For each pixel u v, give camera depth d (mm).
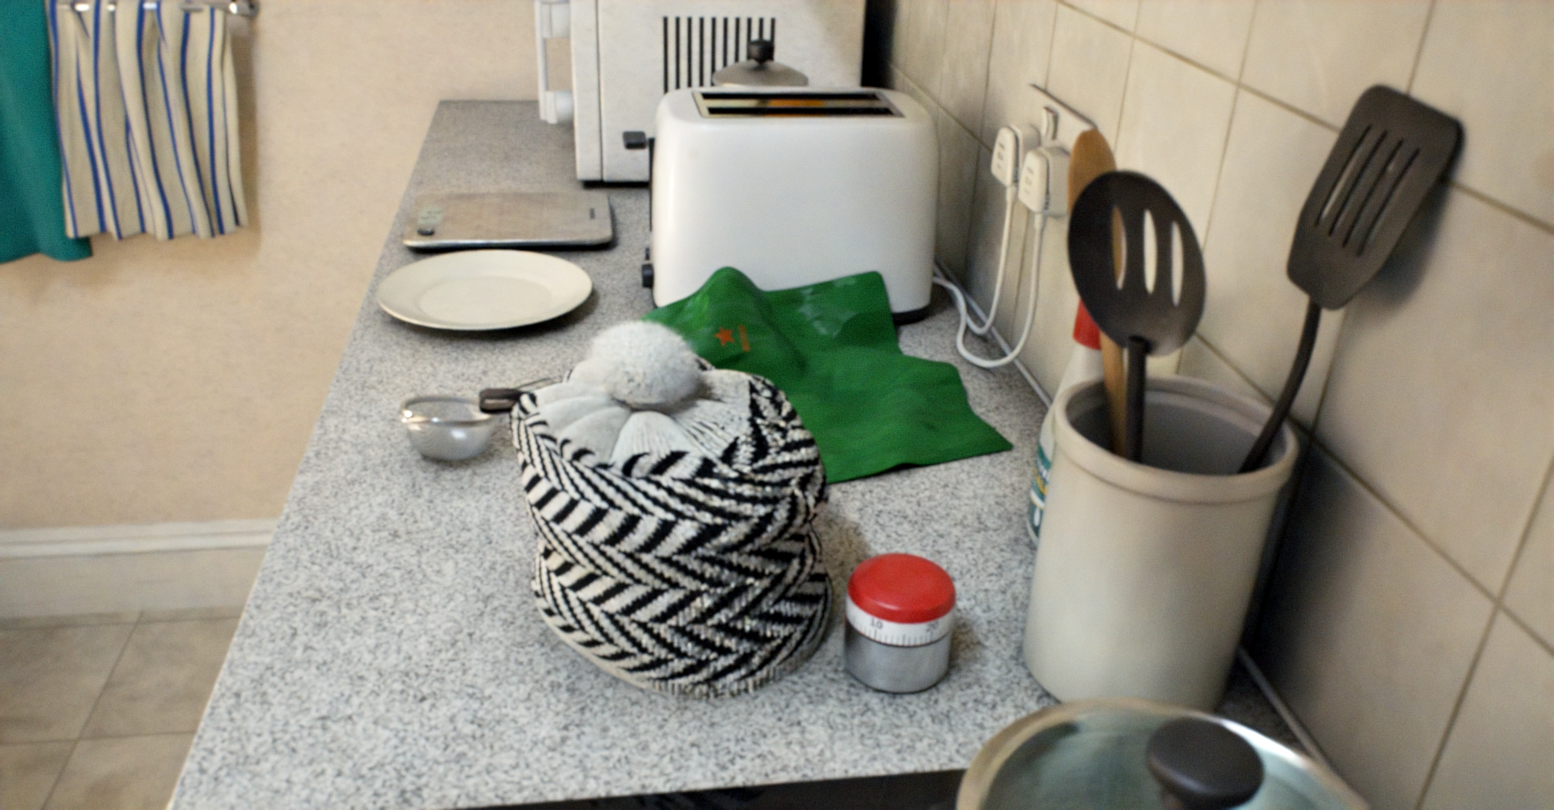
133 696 2024
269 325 2028
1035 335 1054
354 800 608
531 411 700
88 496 2130
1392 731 597
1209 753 436
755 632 678
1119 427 684
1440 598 559
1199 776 427
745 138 1053
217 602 2242
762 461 676
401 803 607
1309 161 647
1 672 2066
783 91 1163
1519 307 505
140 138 1754
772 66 1277
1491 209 518
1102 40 896
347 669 696
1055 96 989
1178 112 786
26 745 1916
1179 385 694
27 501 2118
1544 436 494
